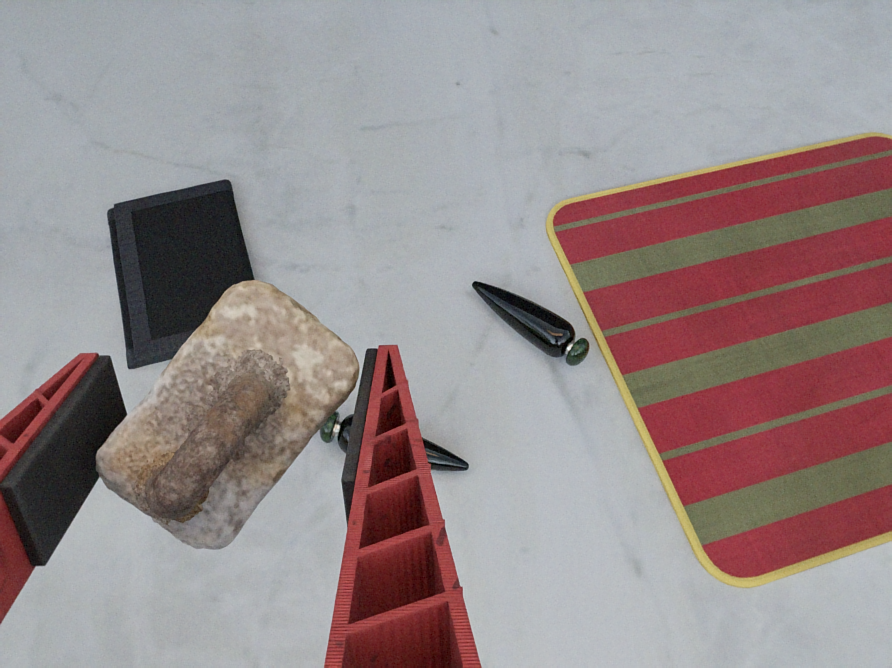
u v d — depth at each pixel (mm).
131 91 579
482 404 456
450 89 589
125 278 484
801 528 420
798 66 613
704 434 447
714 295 496
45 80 583
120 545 409
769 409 456
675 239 518
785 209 534
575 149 561
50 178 535
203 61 598
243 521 114
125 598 396
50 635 385
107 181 535
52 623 388
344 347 111
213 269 488
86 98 575
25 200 524
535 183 543
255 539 413
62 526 106
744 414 454
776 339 480
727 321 486
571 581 406
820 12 648
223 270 488
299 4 635
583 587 405
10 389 453
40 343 469
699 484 431
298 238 514
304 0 637
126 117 566
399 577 85
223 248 496
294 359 110
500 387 462
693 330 482
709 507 425
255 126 564
